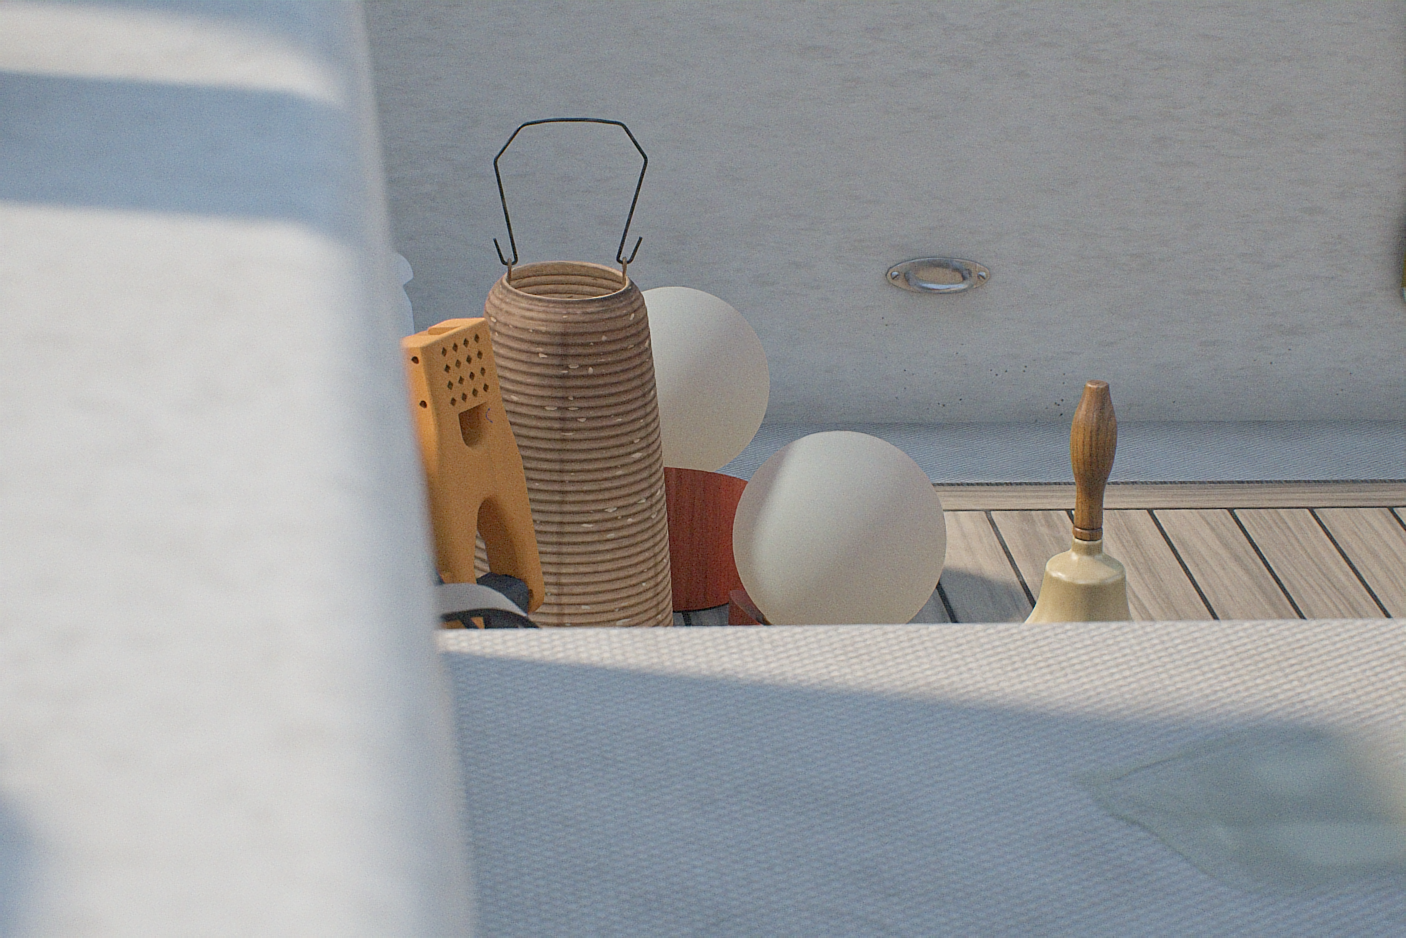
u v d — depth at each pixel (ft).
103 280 1.498
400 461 1.368
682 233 7.812
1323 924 2.806
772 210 7.817
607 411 6.170
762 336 7.912
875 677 3.207
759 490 6.222
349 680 1.147
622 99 7.696
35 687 1.126
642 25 7.647
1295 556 7.368
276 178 1.642
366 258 1.576
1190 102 7.841
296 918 0.993
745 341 6.924
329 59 1.864
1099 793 3.002
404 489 1.343
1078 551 6.779
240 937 0.982
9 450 1.314
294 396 1.377
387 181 7.699
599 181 7.752
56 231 1.558
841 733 3.097
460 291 7.800
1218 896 2.843
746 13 7.663
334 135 1.733
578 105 7.690
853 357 7.952
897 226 7.861
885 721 3.122
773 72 7.713
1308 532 7.493
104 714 1.109
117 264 1.519
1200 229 7.942
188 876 1.013
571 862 2.858
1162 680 3.223
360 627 1.190
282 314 1.466
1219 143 7.880
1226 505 7.616
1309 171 7.925
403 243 7.750
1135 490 7.678
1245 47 7.812
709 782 2.999
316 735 1.101
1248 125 7.873
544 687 3.163
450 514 5.527
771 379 7.948
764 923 2.775
